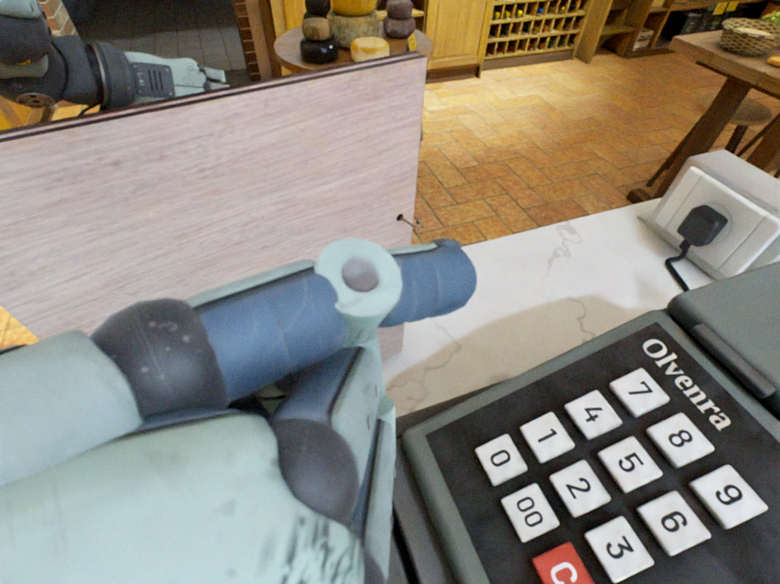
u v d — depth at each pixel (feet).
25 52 1.084
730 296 0.748
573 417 0.687
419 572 0.672
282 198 0.723
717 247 1.561
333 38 4.391
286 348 0.180
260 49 9.719
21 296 0.603
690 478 0.609
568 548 0.591
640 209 1.940
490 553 0.628
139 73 1.438
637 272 1.654
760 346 0.674
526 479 0.670
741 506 0.562
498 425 0.730
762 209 1.405
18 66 1.167
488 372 1.331
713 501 0.574
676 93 10.264
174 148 0.574
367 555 0.165
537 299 1.547
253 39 9.521
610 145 8.452
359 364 0.221
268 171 0.674
